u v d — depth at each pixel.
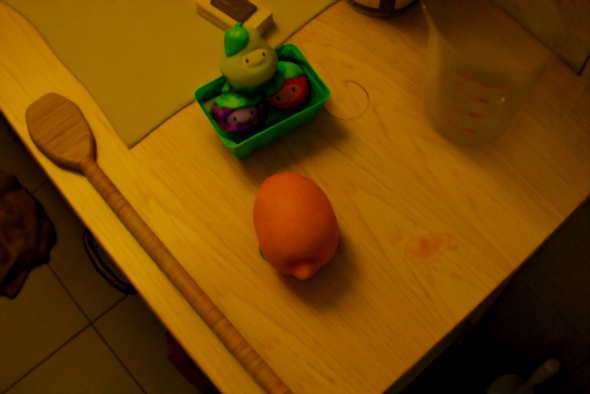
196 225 0.728
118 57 0.811
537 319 1.270
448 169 0.755
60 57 0.811
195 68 0.804
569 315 1.168
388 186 0.747
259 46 0.695
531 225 0.730
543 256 1.125
